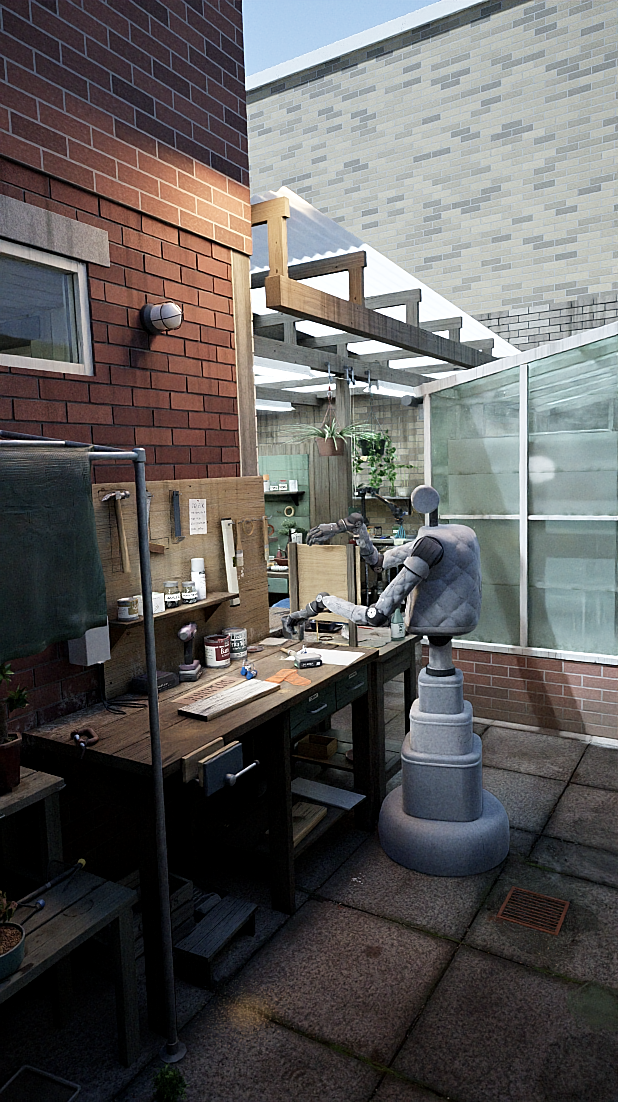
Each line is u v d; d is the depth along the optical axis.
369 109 8.372
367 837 3.267
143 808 2.099
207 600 2.945
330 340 5.957
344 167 8.614
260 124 9.147
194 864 2.968
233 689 2.656
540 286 7.603
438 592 2.891
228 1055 2.088
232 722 2.366
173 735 2.268
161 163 2.848
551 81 7.334
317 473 6.130
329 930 2.625
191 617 3.032
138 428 2.803
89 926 1.906
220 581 3.193
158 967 2.141
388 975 2.387
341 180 8.653
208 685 2.776
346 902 2.789
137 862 2.867
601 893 2.797
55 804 2.154
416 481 8.425
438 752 3.039
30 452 1.602
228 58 3.190
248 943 2.569
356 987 2.338
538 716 4.531
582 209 7.312
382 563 3.435
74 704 2.569
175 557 2.935
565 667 4.410
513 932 2.582
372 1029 2.164
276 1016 2.228
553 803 3.532
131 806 2.126
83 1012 2.273
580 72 7.188
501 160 7.669
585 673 4.352
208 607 3.089
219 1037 2.154
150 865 2.110
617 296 7.102
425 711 3.077
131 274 2.751
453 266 8.061
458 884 2.883
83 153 2.518
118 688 2.686
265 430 9.456
